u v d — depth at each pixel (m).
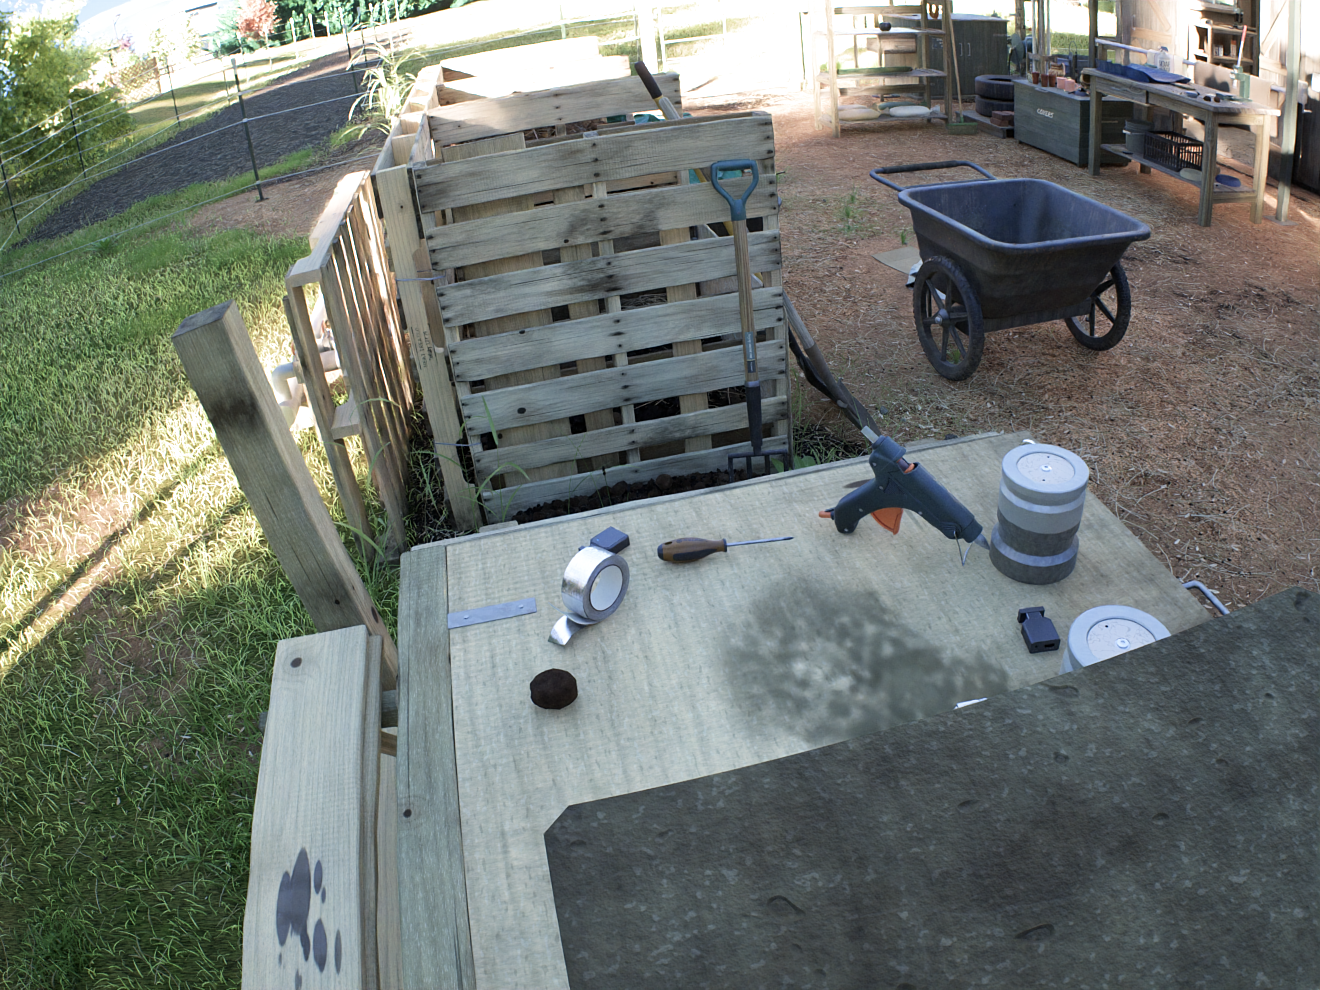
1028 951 0.059
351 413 2.651
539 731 1.020
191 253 6.915
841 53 13.468
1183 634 0.084
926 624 1.105
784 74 11.539
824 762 0.078
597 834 0.074
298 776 1.021
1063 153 6.627
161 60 47.689
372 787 1.027
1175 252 4.761
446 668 1.117
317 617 1.476
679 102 3.496
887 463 1.181
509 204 2.500
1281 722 0.072
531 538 1.346
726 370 2.829
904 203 3.530
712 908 0.066
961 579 1.169
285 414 3.522
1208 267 4.540
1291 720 0.072
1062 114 6.473
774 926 0.064
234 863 1.855
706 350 2.896
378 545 2.925
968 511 1.177
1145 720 0.076
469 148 2.400
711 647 1.114
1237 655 0.080
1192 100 4.858
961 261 3.357
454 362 2.627
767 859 0.070
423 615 1.209
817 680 1.047
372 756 1.071
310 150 10.309
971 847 0.068
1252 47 7.783
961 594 1.144
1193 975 0.053
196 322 1.204
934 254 3.567
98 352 5.155
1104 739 0.075
